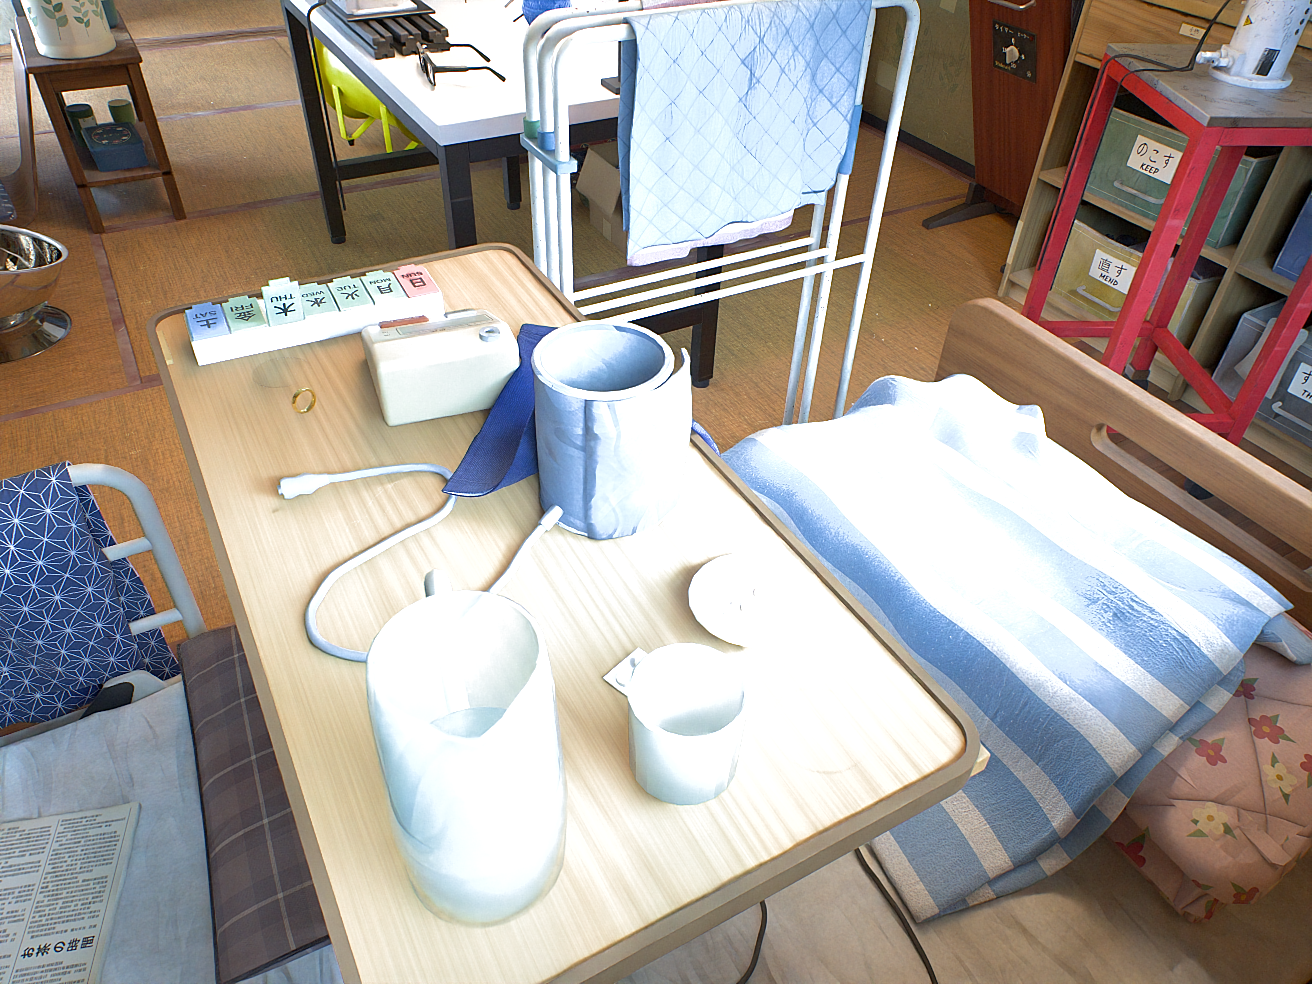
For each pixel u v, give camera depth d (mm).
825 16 1318
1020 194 2806
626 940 506
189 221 2844
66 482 957
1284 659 998
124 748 1018
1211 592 1043
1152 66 1666
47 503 951
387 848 547
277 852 846
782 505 1203
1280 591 1116
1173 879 884
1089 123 1835
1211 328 2159
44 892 885
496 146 1658
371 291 974
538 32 1244
